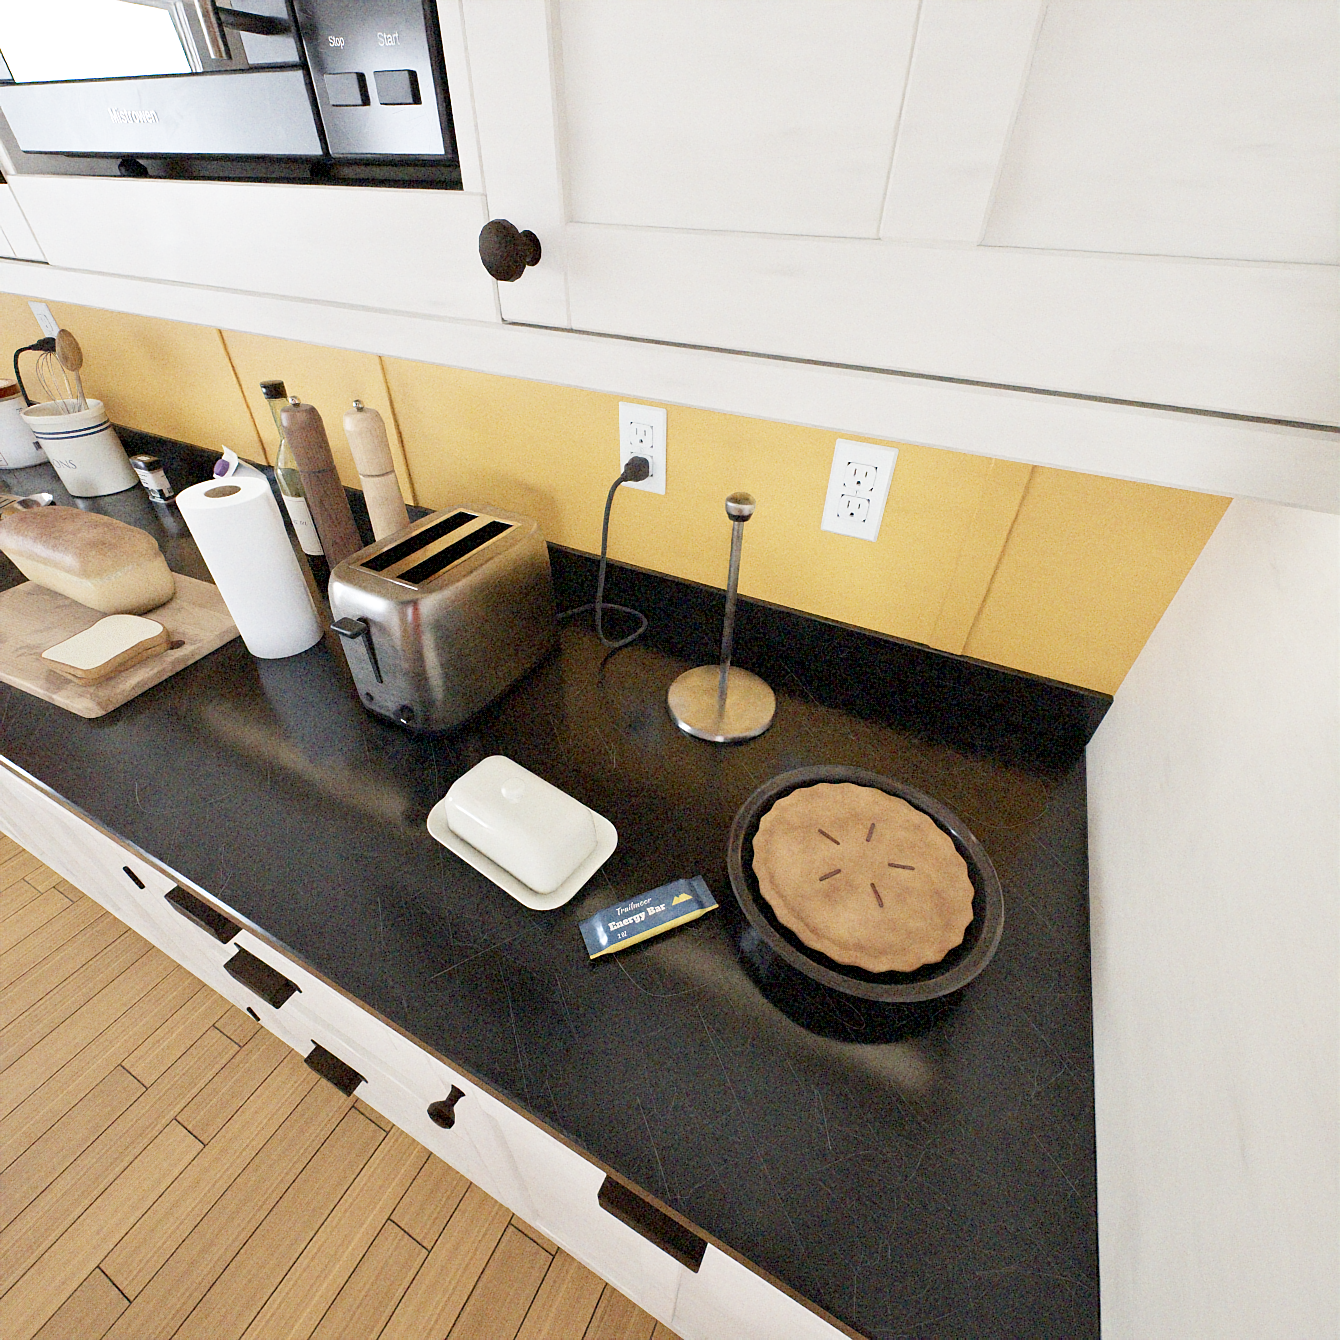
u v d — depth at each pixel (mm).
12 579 1035
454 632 703
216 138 475
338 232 460
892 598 796
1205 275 270
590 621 969
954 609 760
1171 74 251
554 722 790
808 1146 449
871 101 296
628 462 831
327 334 522
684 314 379
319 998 822
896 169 297
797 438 741
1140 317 286
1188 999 402
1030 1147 451
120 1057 1294
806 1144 450
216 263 533
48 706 796
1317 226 255
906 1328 378
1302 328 265
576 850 603
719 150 335
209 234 519
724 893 606
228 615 928
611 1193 496
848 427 373
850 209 323
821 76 300
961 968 510
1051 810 694
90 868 1225
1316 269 255
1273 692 421
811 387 370
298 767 723
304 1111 1226
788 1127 457
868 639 832
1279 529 483
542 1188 833
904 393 349
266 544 799
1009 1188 432
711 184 345
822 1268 399
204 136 479
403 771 721
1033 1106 471
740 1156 443
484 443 966
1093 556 665
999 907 553
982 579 726
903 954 519
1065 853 649
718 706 799
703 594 917
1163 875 485
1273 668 430
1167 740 556
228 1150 1176
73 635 838
